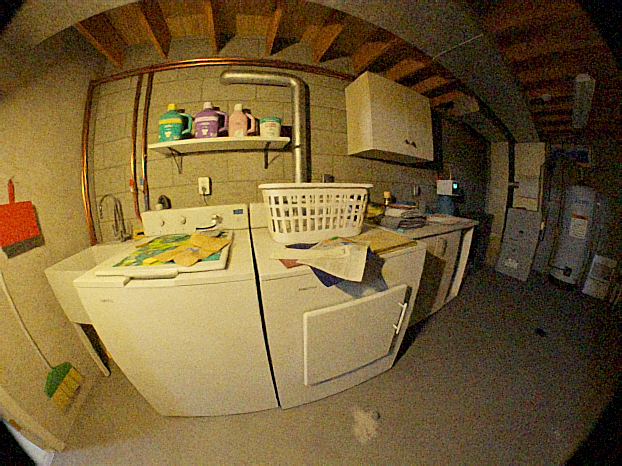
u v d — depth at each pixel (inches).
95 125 29.45
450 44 20.08
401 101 44.38
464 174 81.31
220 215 39.68
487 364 26.77
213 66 37.88
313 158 52.94
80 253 27.14
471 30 14.03
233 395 23.54
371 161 59.37
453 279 58.33
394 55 45.24
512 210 62.35
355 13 19.05
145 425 16.51
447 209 64.96
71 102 19.36
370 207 55.41
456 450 11.17
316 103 49.51
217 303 19.68
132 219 39.79
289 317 22.20
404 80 57.28
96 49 19.60
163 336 18.08
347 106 51.61
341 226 42.86
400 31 21.32
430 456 12.36
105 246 33.84
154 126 36.92
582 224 26.16
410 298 30.00
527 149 51.18
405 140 46.12
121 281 15.29
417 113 47.10
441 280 46.77
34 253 13.84
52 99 13.05
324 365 25.19
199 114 35.63
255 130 46.27
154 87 33.83
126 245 36.18
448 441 13.71
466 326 43.27
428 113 48.68
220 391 22.56
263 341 22.75
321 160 53.82
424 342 42.30
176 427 18.95
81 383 15.46
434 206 75.27
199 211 37.97
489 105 36.72
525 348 24.14
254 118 45.36
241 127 40.14
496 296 52.75
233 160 46.18
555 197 46.81
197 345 19.82
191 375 20.35
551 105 24.09
